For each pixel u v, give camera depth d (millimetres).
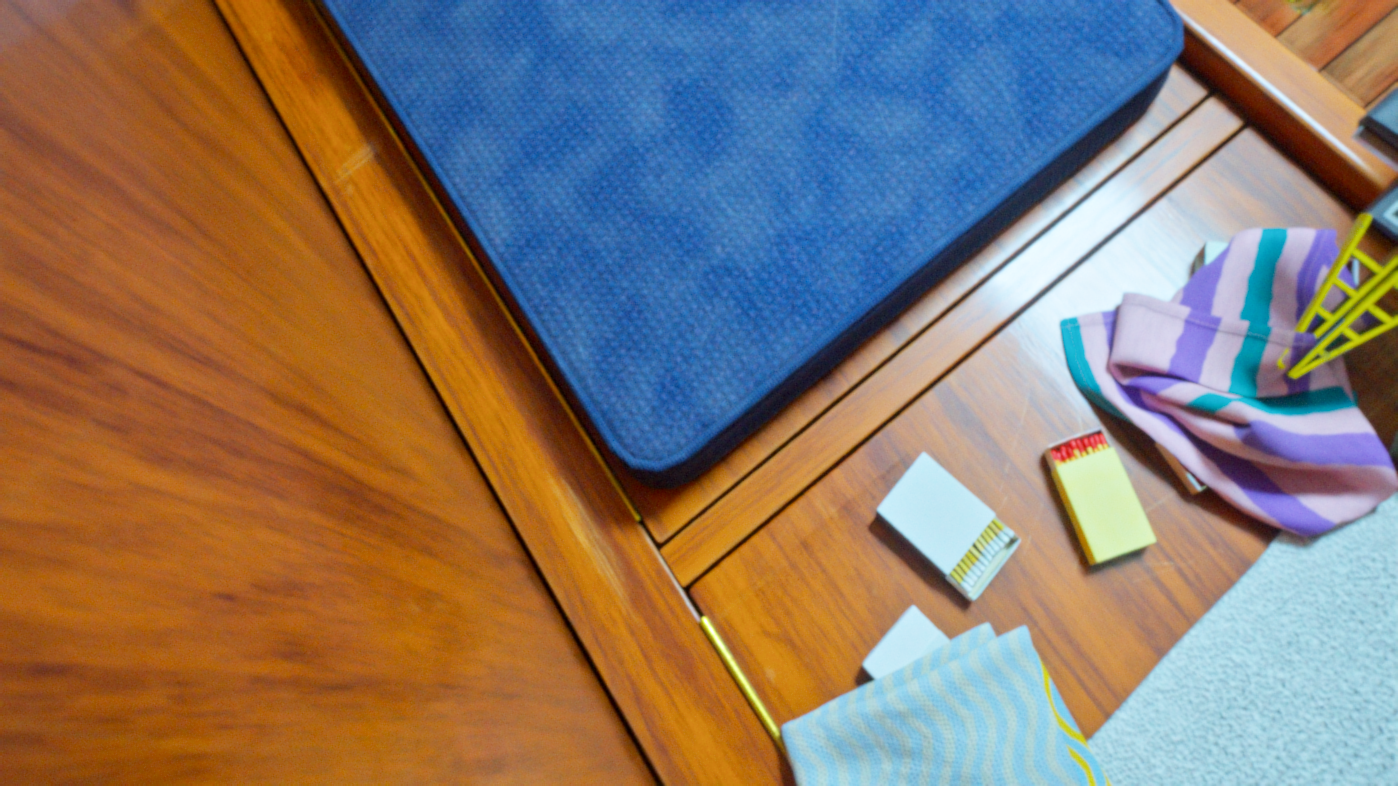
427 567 346
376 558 301
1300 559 446
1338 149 494
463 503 465
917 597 477
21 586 146
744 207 512
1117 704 445
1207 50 530
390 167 632
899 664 456
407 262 603
